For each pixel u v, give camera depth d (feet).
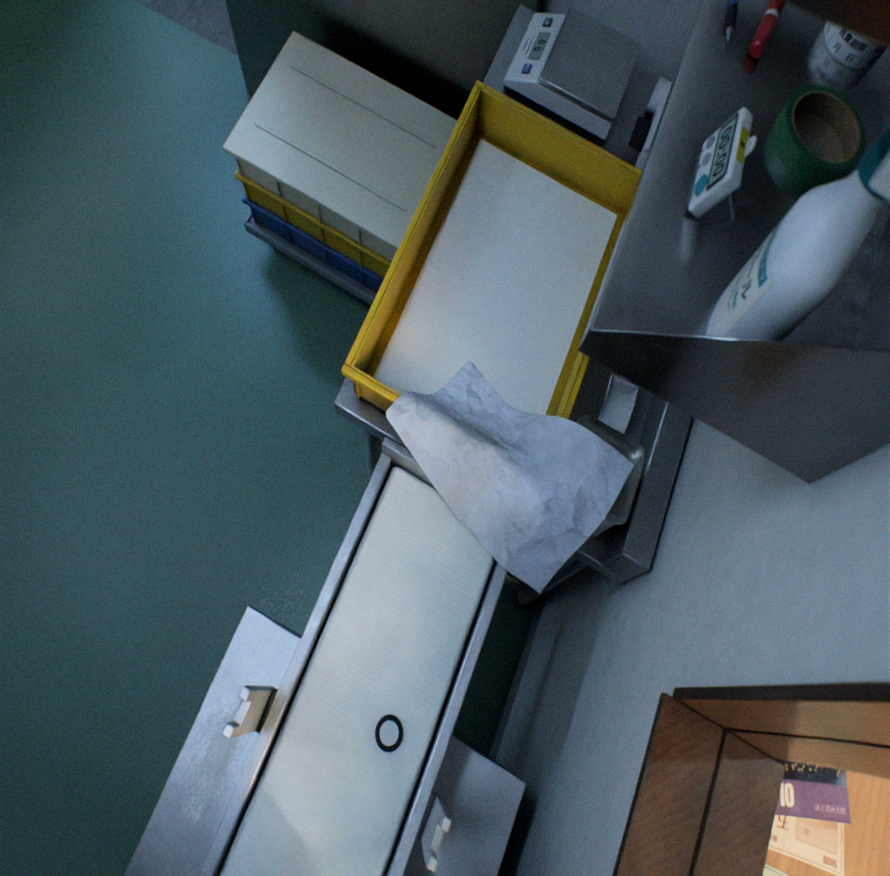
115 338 6.389
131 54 7.355
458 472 3.247
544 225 4.008
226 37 7.532
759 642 1.941
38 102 7.072
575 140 3.843
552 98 4.190
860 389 1.558
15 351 6.264
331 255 6.146
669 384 1.945
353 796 2.960
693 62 2.273
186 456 6.124
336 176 5.488
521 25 4.501
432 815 2.876
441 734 3.028
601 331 1.904
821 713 1.602
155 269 6.632
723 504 2.613
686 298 1.999
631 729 2.682
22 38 7.282
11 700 5.418
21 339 6.303
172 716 5.497
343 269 6.245
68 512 5.887
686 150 2.159
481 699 5.748
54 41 7.313
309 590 5.879
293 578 5.897
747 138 1.959
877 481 1.652
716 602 2.339
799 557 1.896
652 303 1.984
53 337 6.337
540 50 4.265
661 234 2.057
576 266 3.949
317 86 5.729
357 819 2.936
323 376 6.467
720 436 2.941
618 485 3.104
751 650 1.970
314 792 2.951
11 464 5.961
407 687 3.109
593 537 3.529
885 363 1.453
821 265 1.503
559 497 3.145
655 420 3.518
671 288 2.005
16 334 6.312
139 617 5.693
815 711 1.614
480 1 4.934
